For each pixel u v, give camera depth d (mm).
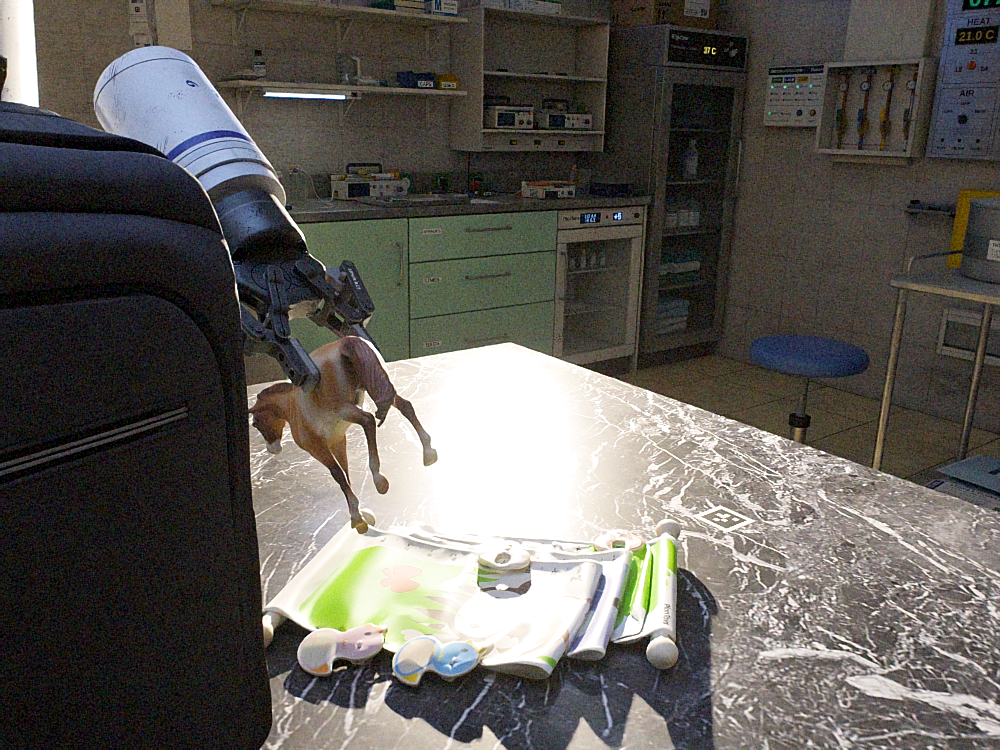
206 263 473
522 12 3788
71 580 427
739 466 1091
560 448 1140
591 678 665
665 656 653
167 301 455
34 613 414
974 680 671
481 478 1038
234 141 688
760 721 620
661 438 1184
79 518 425
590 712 626
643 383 4180
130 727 472
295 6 3249
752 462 1105
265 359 3307
